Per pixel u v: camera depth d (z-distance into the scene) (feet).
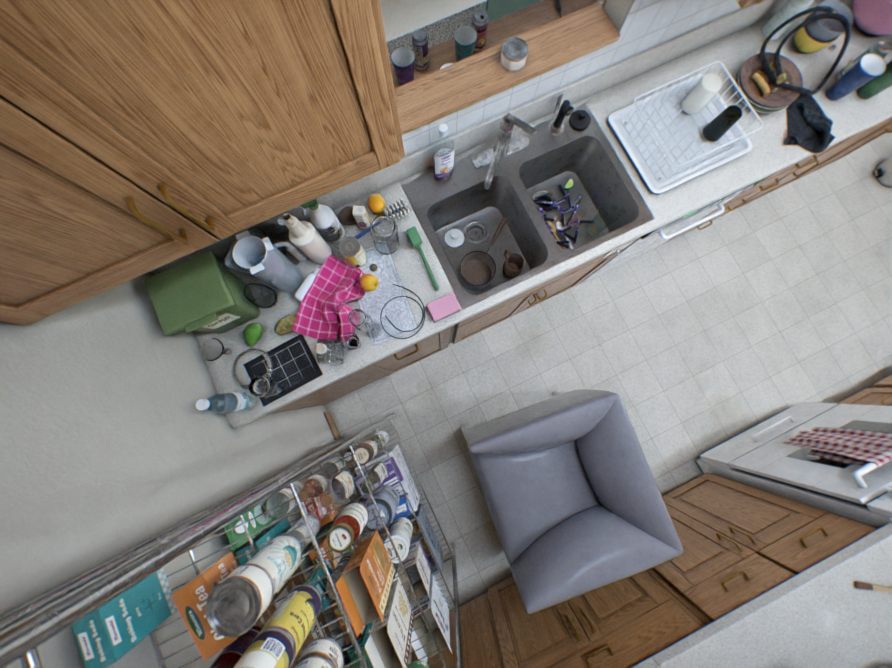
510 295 3.800
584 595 4.689
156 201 1.708
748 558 4.058
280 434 4.508
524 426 4.241
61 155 1.328
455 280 3.809
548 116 4.095
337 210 3.931
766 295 6.884
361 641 3.612
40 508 1.821
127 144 1.399
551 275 3.830
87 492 2.065
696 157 3.638
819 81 4.161
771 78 3.967
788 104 3.957
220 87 1.381
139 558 1.058
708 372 6.674
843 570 3.417
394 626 2.737
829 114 4.100
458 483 6.392
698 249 7.014
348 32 1.383
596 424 4.387
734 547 4.296
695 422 6.545
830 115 4.099
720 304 6.858
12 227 1.526
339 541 2.802
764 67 3.978
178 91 1.327
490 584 6.158
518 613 4.939
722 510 5.011
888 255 6.999
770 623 3.351
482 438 4.332
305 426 5.332
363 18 1.361
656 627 3.773
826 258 6.990
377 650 2.623
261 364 3.683
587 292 6.890
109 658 1.621
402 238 3.886
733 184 3.978
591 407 4.246
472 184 3.966
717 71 4.178
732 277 6.934
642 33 3.573
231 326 3.644
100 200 1.595
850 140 4.869
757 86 4.035
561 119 3.884
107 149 1.383
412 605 4.042
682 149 4.027
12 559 1.635
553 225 4.532
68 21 1.027
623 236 3.891
